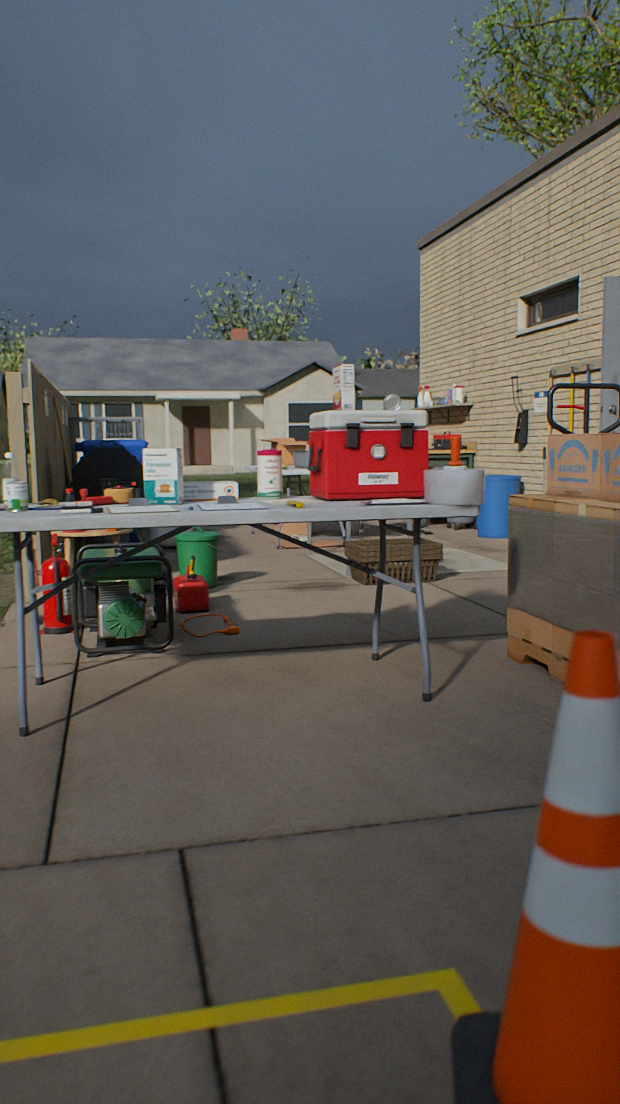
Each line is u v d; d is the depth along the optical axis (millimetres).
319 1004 1468
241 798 2331
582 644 1134
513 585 3736
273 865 1957
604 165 7143
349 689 3354
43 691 3381
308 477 23852
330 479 3290
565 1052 1126
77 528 2769
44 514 2849
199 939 1674
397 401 3427
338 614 4837
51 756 2667
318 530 9596
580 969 1122
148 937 1676
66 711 3120
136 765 2582
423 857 1985
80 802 2318
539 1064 1148
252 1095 1265
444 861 1965
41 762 2617
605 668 1125
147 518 2817
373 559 5766
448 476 3115
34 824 2186
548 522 3411
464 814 2222
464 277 10004
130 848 2049
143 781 2458
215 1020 1430
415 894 1823
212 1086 1284
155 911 1769
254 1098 1259
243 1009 1457
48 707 3171
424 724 2925
